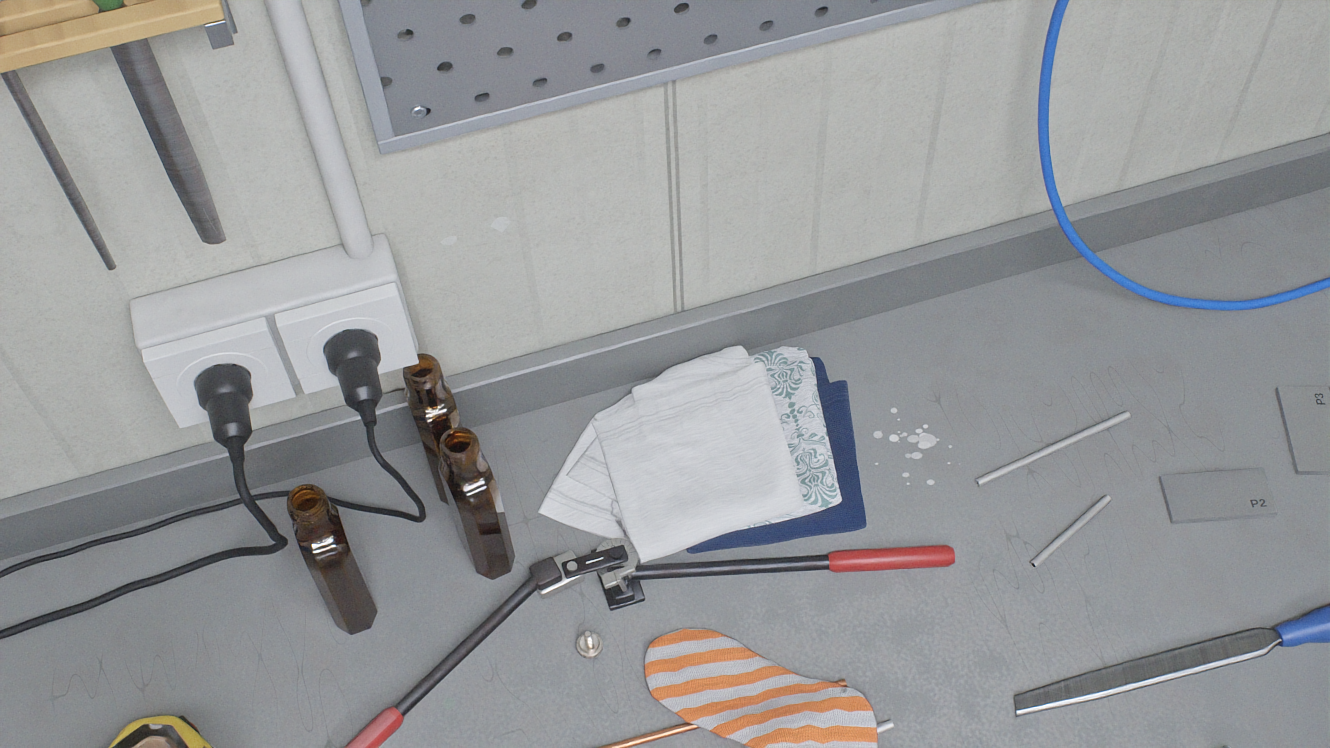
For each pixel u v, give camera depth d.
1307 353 1.275
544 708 1.130
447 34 0.923
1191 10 1.147
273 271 1.057
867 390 1.274
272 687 1.149
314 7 0.903
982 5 1.074
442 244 1.104
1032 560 1.174
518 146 1.048
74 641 1.177
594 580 1.187
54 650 1.174
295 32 0.888
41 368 1.082
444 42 0.928
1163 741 1.094
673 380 1.262
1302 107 1.293
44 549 1.224
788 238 1.223
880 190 1.209
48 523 1.198
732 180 1.145
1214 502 1.193
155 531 1.229
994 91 1.154
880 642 1.147
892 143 1.167
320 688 1.146
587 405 1.278
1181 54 1.186
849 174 1.181
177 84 0.918
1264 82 1.248
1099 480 1.216
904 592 1.169
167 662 1.164
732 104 1.078
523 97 0.984
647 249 1.180
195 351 1.031
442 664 1.121
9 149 0.919
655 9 0.958
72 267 1.013
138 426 1.166
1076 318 1.305
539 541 1.208
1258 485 1.200
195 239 1.026
